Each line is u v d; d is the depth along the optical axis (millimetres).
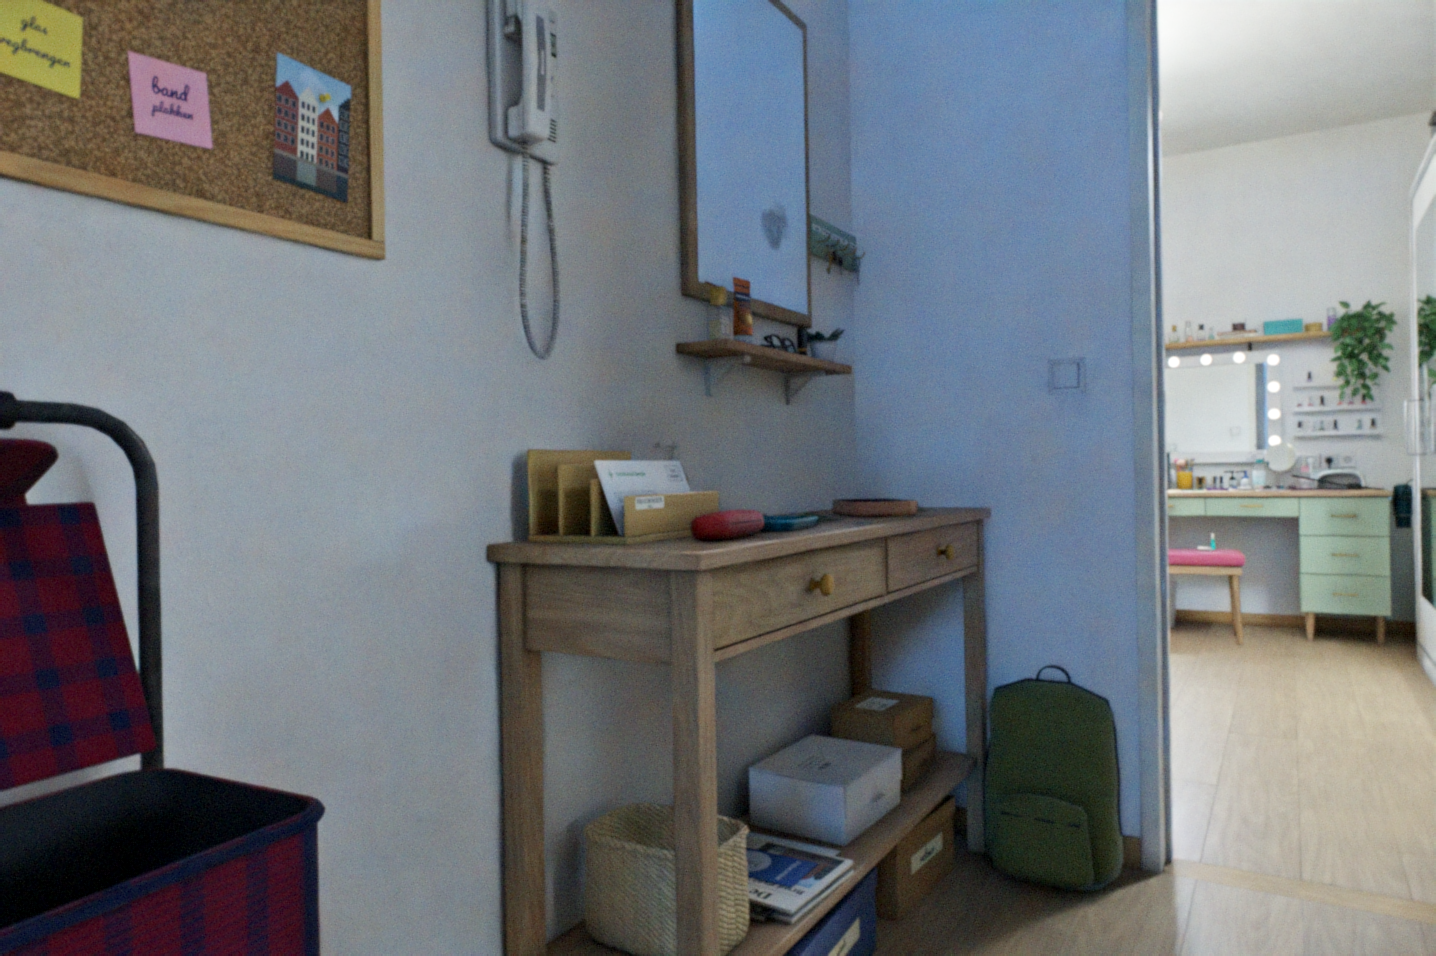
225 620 984
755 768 1790
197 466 961
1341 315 4833
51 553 775
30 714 716
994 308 2239
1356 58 4108
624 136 1593
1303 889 1970
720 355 1759
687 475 1744
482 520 1299
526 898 1289
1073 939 1778
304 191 1059
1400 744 2963
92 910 526
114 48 889
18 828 691
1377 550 4509
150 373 922
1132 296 2072
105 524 885
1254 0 3577
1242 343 5162
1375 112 4748
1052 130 2166
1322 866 2080
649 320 1647
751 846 1637
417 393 1205
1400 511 4597
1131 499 2087
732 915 1312
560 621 1261
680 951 1156
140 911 555
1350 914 1857
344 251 1103
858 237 2418
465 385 1276
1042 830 1974
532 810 1301
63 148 850
